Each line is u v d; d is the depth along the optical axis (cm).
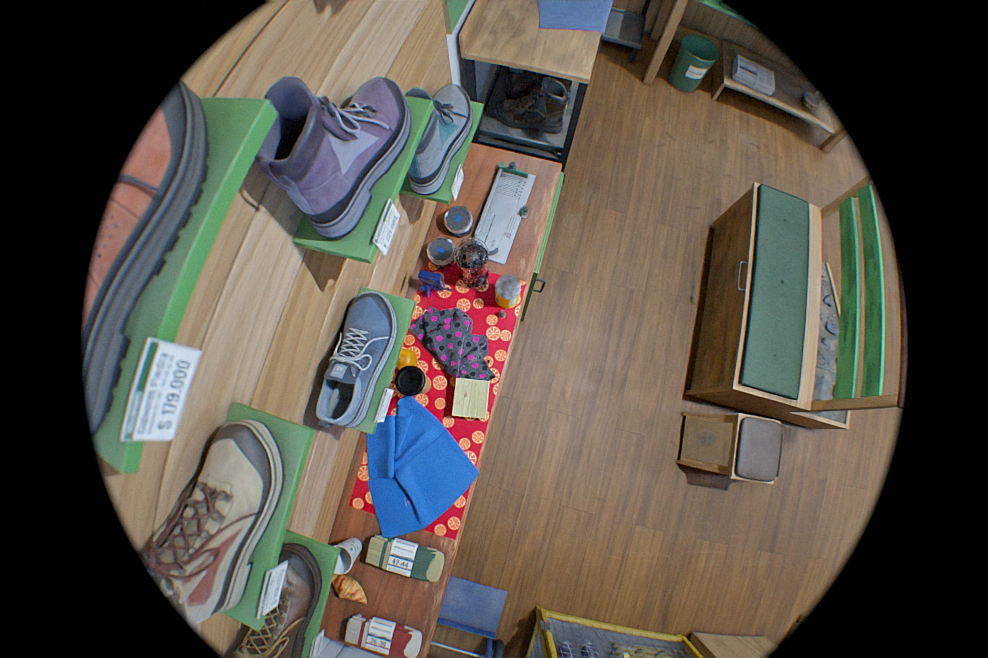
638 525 176.1
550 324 194.7
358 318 73.7
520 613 169.0
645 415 185.8
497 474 181.2
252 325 50.1
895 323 193.6
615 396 187.7
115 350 21.0
